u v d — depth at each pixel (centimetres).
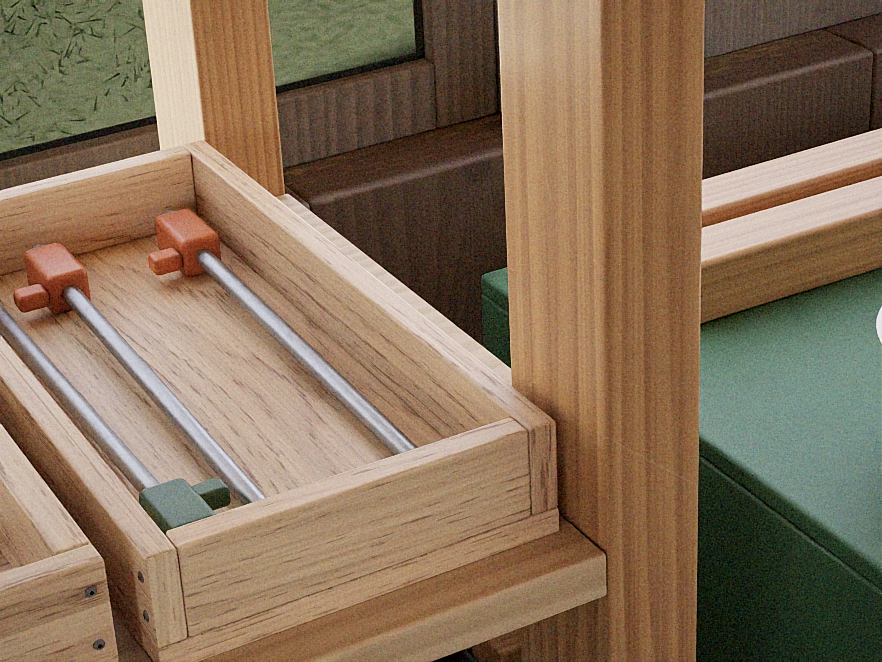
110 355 83.0
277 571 66.6
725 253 105.0
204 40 93.2
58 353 83.3
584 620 73.9
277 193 98.3
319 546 67.0
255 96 95.7
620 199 64.8
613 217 65.0
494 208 115.6
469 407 73.3
